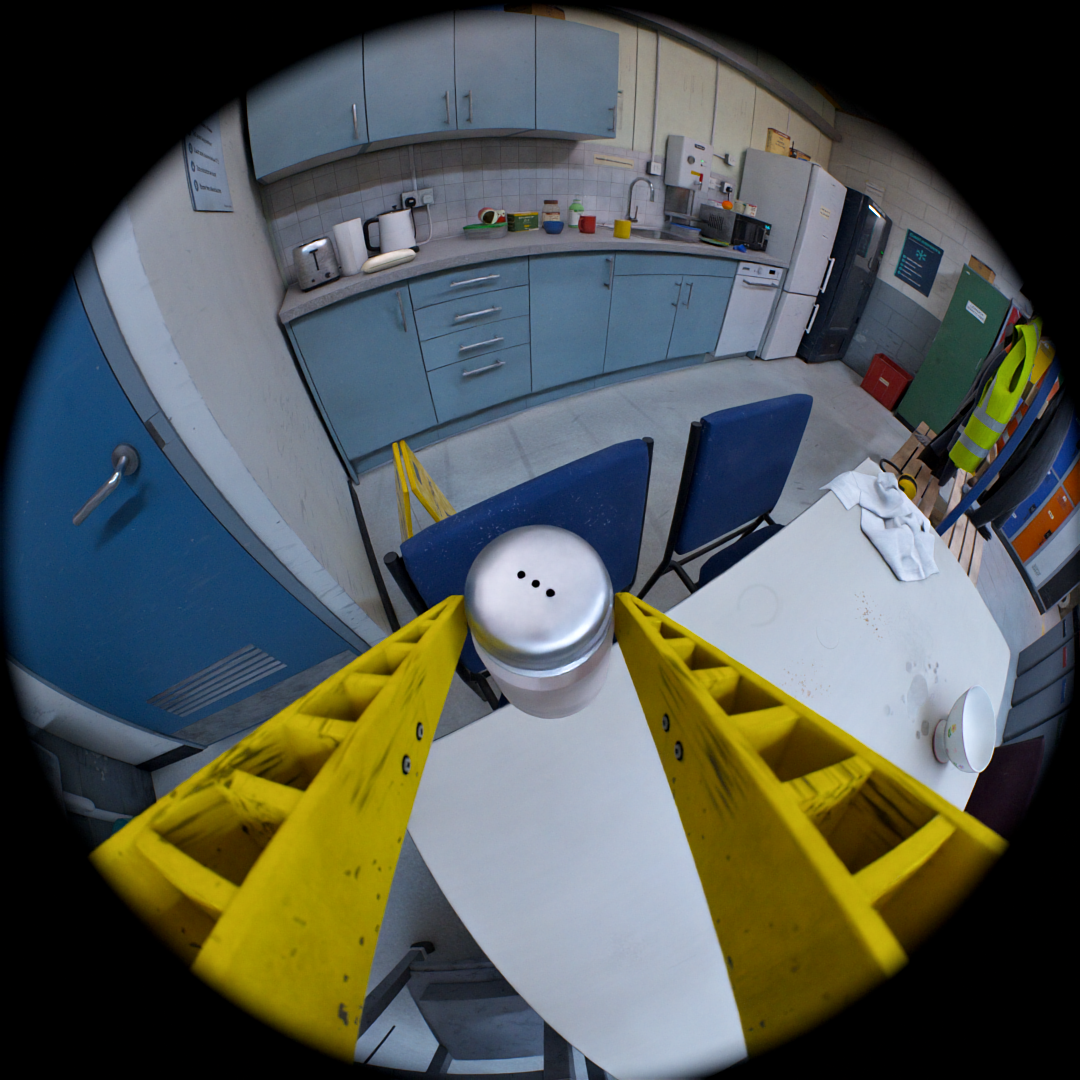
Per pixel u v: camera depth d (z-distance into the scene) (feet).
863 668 1.328
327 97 1.223
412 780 0.176
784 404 2.117
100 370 0.566
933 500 3.382
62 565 0.785
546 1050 0.534
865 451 6.188
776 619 1.504
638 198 5.010
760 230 5.233
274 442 2.026
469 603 0.291
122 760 1.984
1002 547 4.738
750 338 7.253
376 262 3.123
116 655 1.389
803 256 5.293
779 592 1.583
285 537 1.896
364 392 4.258
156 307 0.631
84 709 1.271
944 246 3.101
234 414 1.413
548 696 0.365
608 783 1.157
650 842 1.020
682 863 0.960
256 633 2.258
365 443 4.854
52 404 0.404
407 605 4.195
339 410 4.234
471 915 0.856
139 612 1.407
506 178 3.930
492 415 5.996
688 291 5.436
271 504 1.686
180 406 1.001
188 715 2.343
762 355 7.867
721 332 6.668
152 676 1.762
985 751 0.707
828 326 7.072
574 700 0.430
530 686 0.337
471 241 4.025
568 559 0.301
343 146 1.984
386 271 3.192
